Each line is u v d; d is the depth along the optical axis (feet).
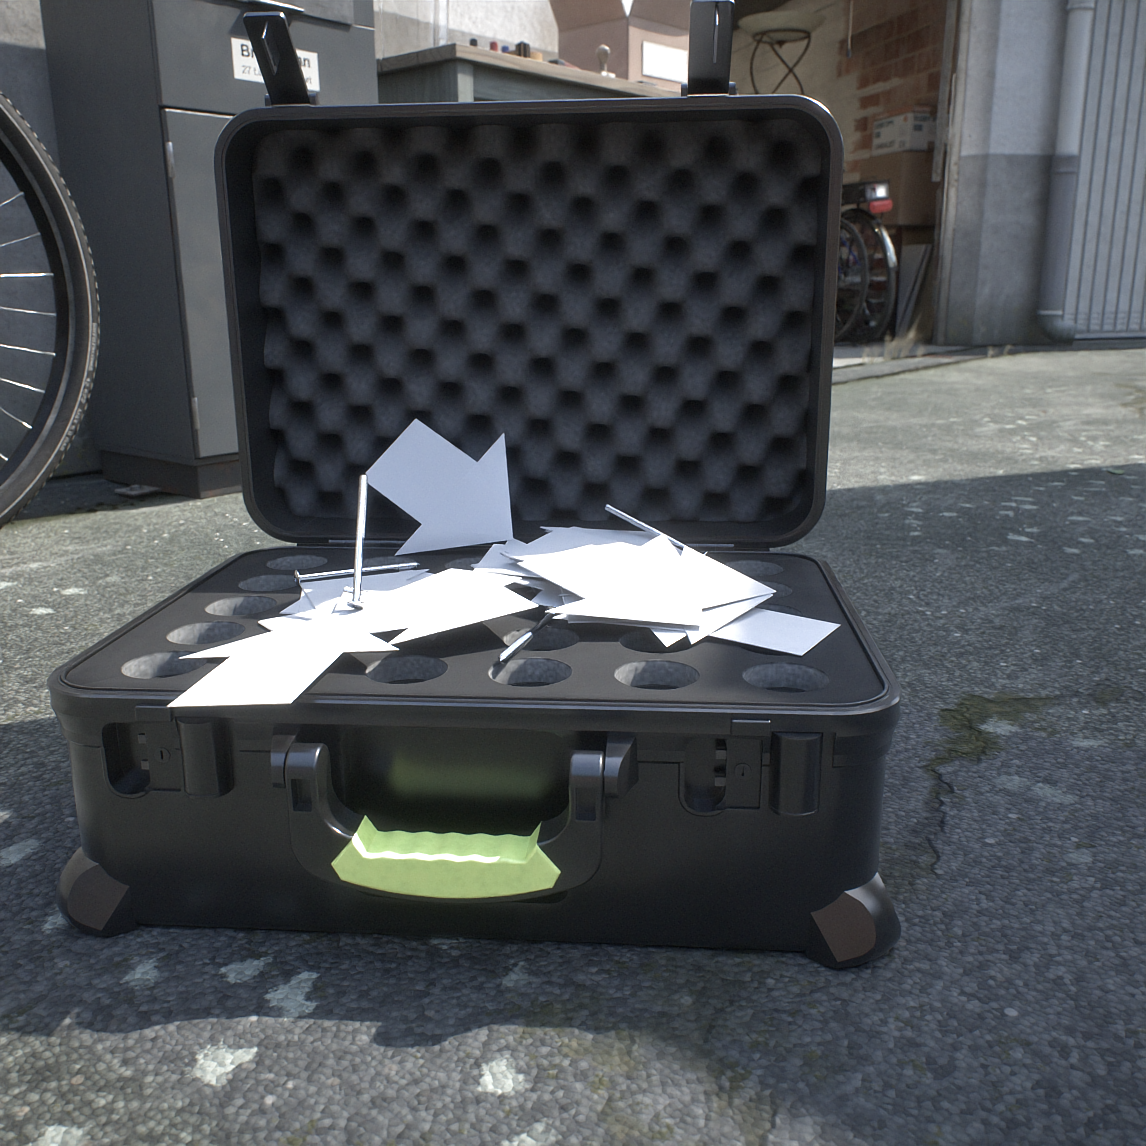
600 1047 1.707
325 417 3.010
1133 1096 1.594
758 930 1.916
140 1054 1.702
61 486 6.571
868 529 5.201
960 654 3.467
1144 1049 1.691
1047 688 3.174
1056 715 2.978
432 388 2.979
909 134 19.587
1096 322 19.920
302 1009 1.804
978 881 2.165
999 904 2.085
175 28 5.462
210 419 5.949
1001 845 2.301
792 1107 1.580
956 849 2.287
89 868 2.003
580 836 1.764
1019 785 2.571
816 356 2.770
